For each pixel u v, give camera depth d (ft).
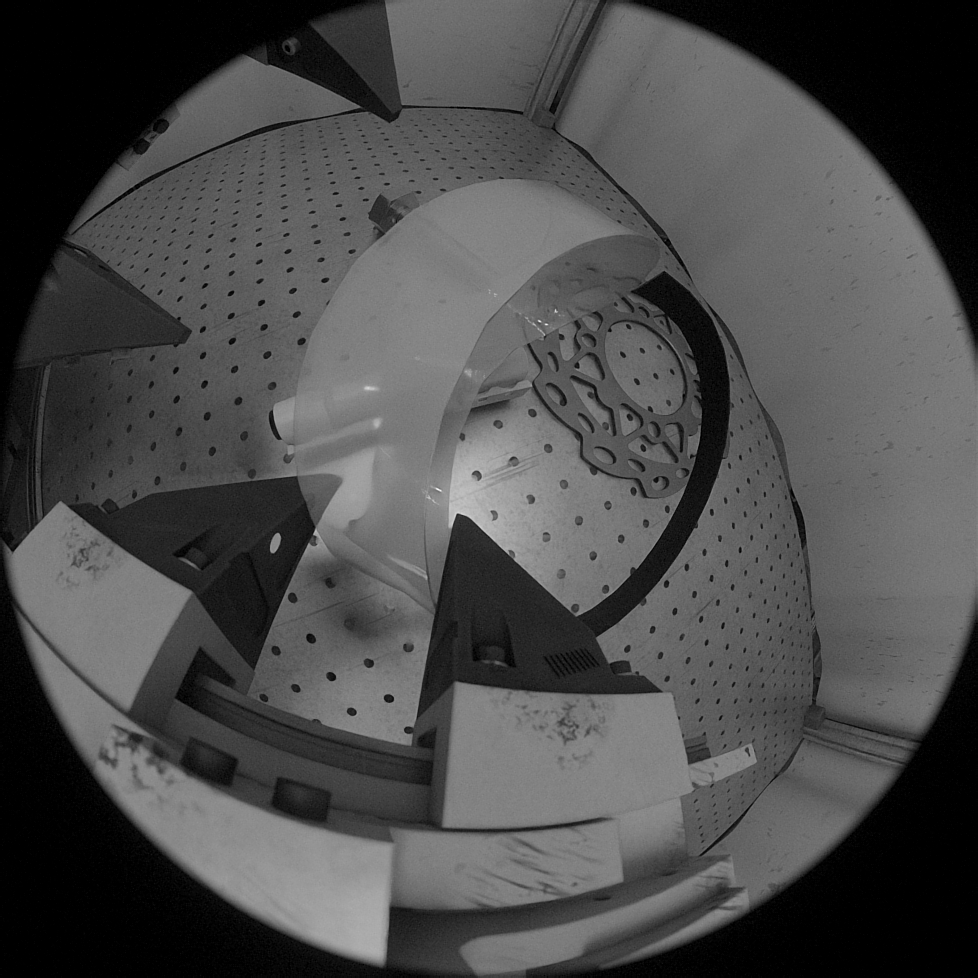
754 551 0.795
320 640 0.481
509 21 0.434
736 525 0.783
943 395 0.292
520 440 0.644
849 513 0.718
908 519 0.478
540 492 0.636
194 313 0.492
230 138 0.561
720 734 0.664
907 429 0.437
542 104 0.920
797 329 0.697
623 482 0.692
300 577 0.493
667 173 0.807
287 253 0.591
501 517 0.607
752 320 0.860
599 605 0.464
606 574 0.644
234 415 0.500
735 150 0.521
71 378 0.344
